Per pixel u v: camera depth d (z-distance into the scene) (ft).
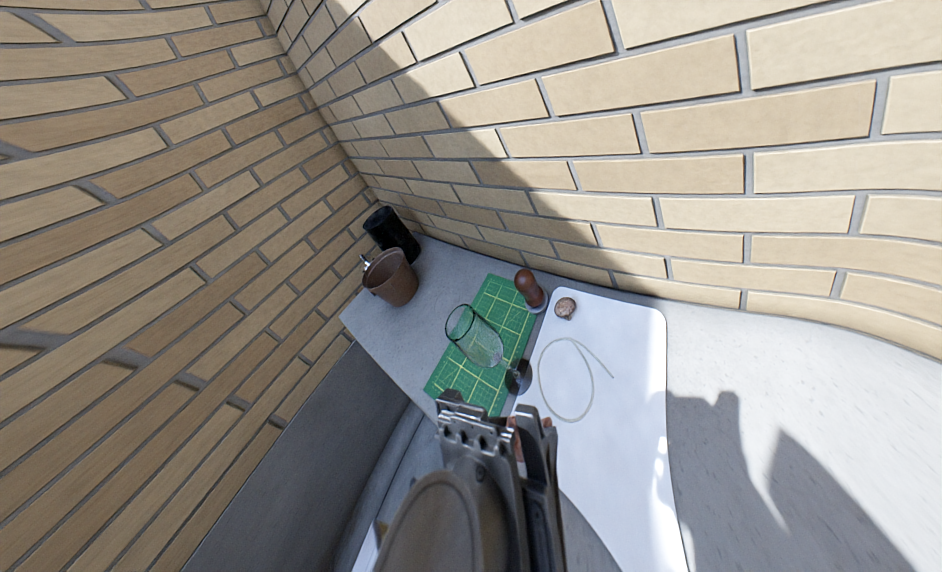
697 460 0.733
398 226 2.296
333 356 2.085
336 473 1.850
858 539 0.615
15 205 1.138
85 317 1.203
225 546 1.467
